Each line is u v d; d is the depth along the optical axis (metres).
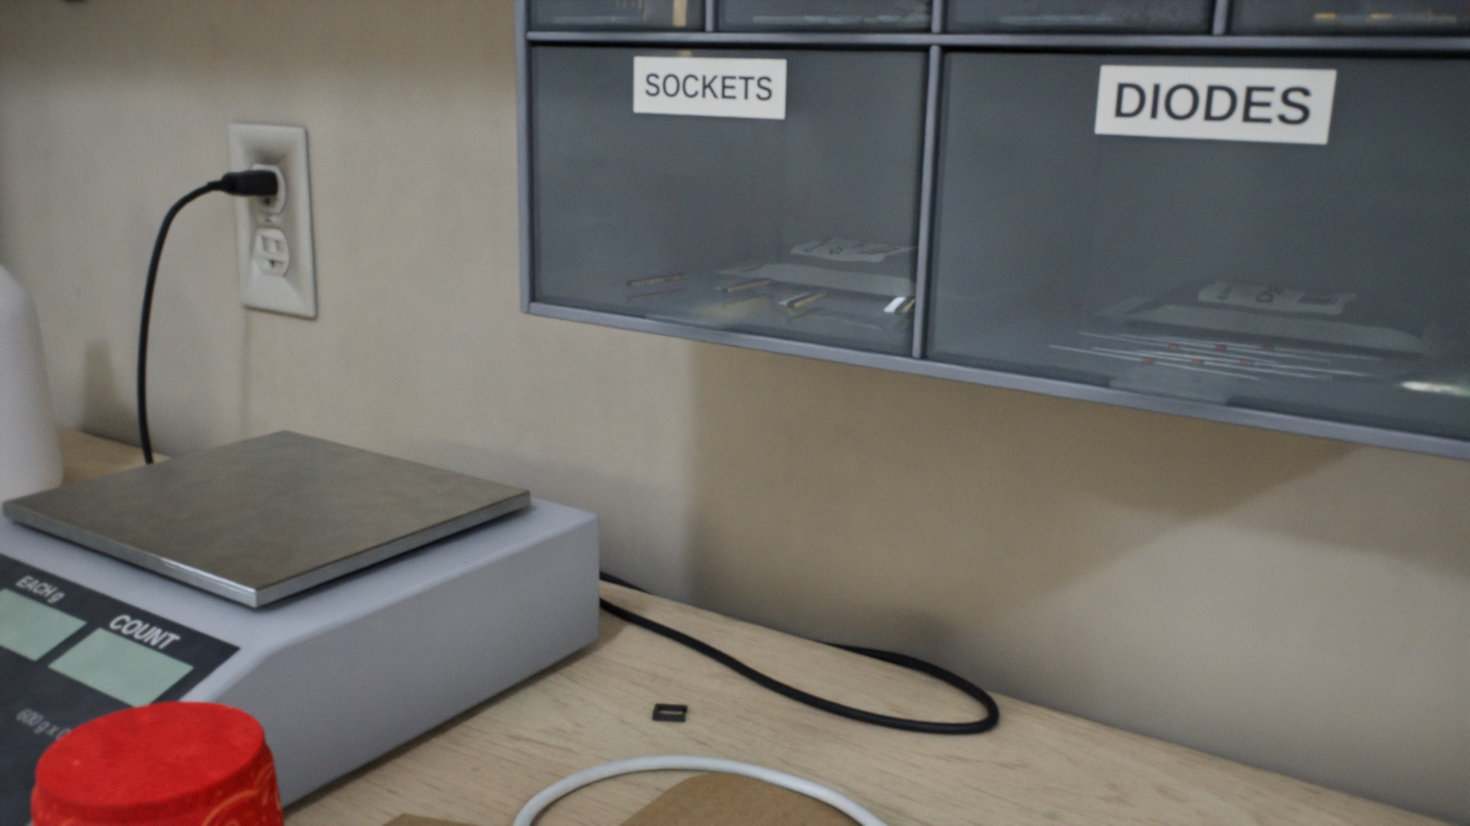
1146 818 0.497
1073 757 0.540
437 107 0.725
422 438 0.786
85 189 0.925
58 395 1.000
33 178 0.959
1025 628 0.593
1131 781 0.523
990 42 0.383
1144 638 0.563
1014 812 0.499
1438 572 0.494
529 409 0.733
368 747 0.512
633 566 0.715
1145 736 0.559
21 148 0.959
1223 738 0.552
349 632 0.494
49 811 0.290
